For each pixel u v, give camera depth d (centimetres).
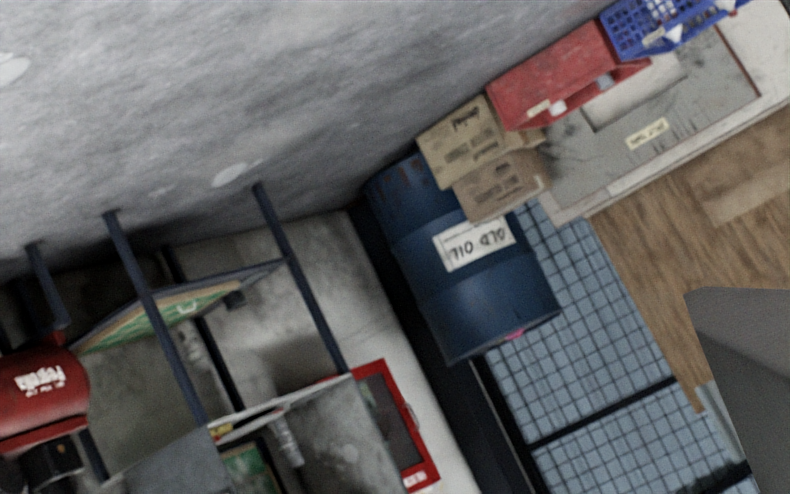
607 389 880.6
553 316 763.4
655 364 925.1
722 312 10.6
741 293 11.0
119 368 647.4
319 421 654.8
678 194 721.9
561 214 741.4
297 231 757.9
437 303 735.6
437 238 731.7
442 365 771.5
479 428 765.3
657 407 907.6
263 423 629.1
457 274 729.0
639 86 700.0
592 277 917.6
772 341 9.1
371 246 783.8
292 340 724.2
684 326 734.7
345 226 784.1
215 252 713.7
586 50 651.3
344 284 765.4
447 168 701.3
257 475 645.0
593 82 688.6
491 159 689.6
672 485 885.1
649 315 742.3
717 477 920.2
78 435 612.8
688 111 689.7
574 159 720.5
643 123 700.5
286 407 644.9
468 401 767.4
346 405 646.2
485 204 695.8
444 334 737.6
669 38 642.3
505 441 774.1
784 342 8.9
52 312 635.6
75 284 649.9
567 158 721.9
